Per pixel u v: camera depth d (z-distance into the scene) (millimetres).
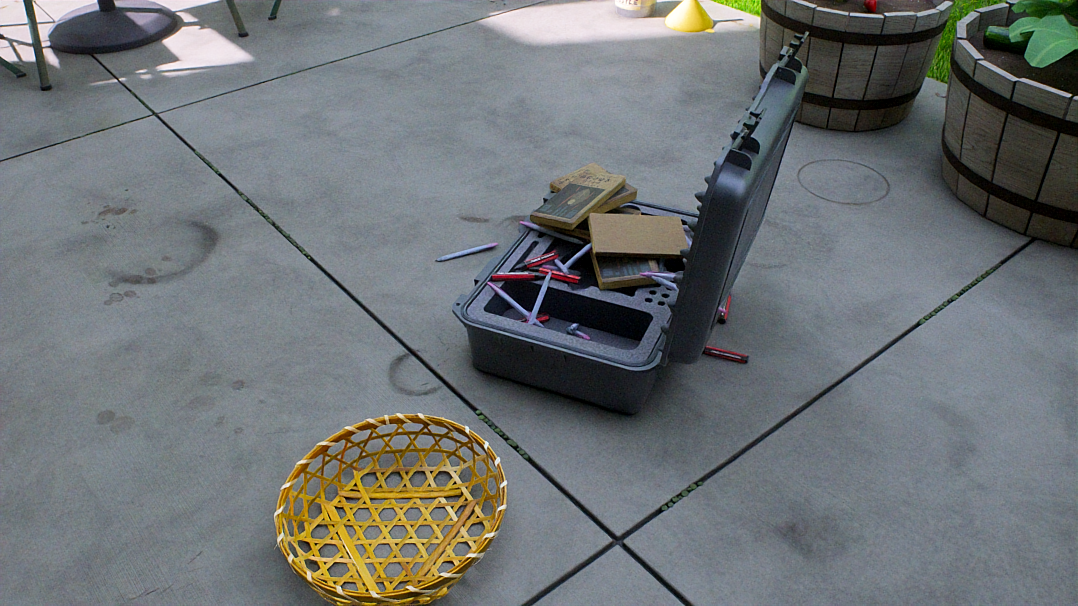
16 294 1828
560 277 1619
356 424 1409
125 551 1318
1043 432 1501
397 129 2405
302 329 1732
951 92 2045
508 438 1505
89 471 1443
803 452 1471
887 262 1901
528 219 1790
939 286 1832
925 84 2629
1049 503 1379
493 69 2721
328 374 1629
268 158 2282
